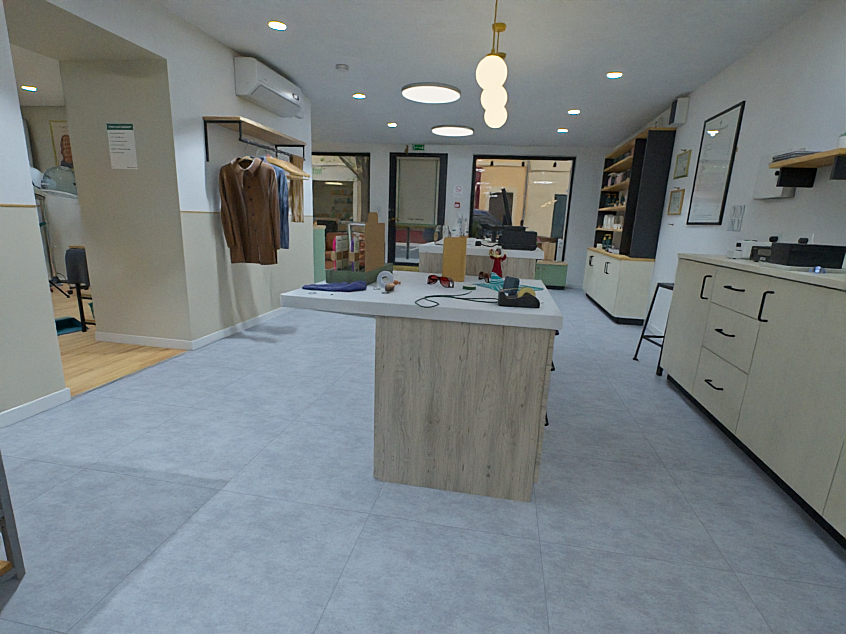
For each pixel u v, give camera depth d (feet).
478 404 5.238
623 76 11.934
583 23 8.925
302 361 10.228
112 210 10.206
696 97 12.675
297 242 15.632
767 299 6.284
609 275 16.675
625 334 14.219
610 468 6.263
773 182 8.257
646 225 14.788
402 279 7.089
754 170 9.348
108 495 5.198
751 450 6.367
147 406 7.564
